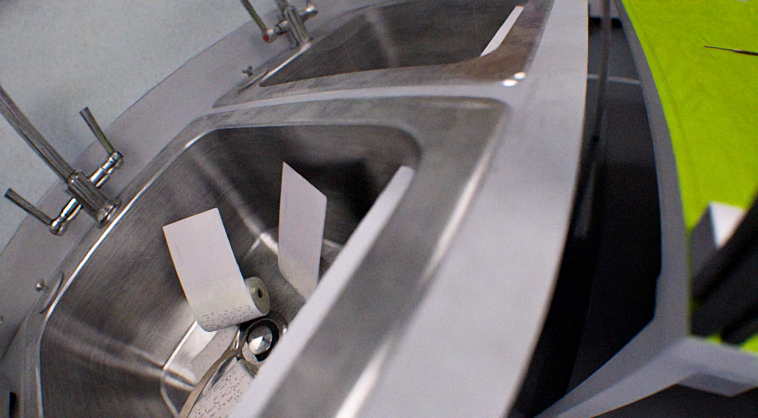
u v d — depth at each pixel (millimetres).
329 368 113
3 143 250
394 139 225
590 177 1165
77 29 294
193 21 449
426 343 110
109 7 321
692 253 106
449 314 114
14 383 198
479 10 485
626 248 708
